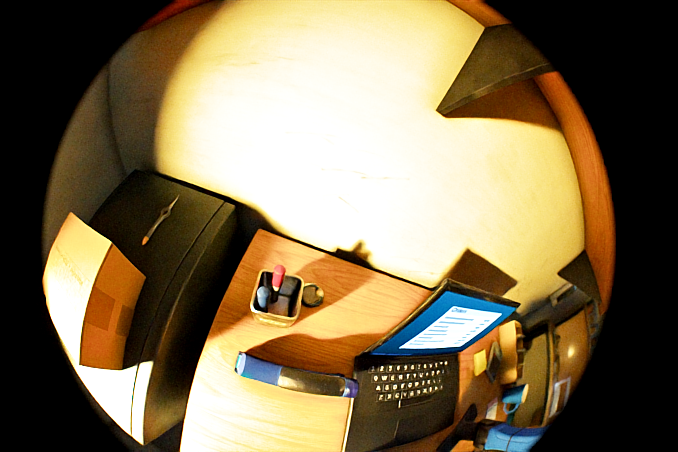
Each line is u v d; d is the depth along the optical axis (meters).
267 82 0.168
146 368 0.120
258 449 0.143
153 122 0.201
